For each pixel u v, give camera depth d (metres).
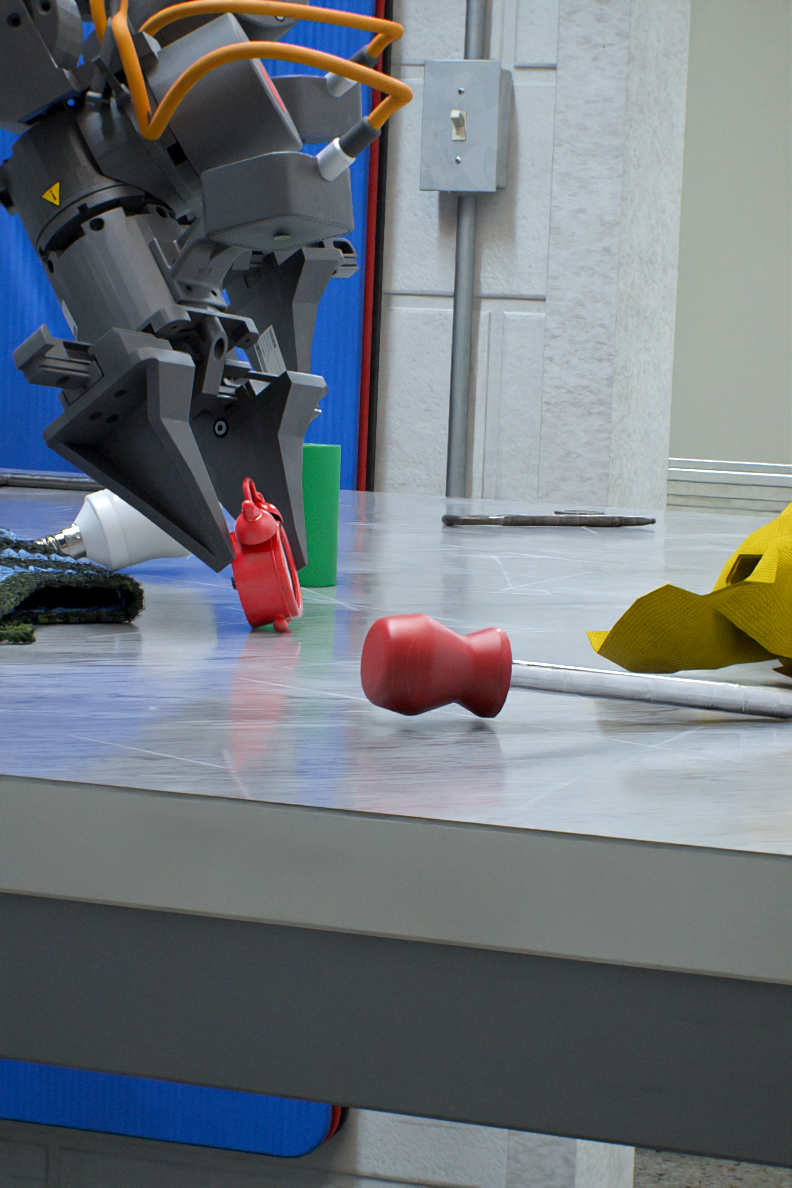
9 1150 2.889
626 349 2.662
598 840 0.729
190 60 1.188
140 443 1.155
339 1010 0.767
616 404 2.641
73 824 0.778
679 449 3.485
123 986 0.788
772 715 0.948
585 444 2.638
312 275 1.377
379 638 0.901
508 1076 0.752
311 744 0.859
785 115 3.413
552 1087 0.748
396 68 2.683
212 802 0.764
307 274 1.374
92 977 0.791
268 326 1.386
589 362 2.631
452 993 0.756
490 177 2.611
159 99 1.186
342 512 1.811
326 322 2.637
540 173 2.645
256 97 1.183
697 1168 3.588
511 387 2.669
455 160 2.619
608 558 1.552
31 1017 0.798
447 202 2.674
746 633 1.018
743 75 3.426
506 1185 2.716
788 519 1.093
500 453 2.678
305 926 0.758
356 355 2.631
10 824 0.784
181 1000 0.782
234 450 1.204
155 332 1.156
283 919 0.759
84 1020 0.792
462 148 2.617
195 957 0.780
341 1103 0.769
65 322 2.716
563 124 2.621
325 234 1.166
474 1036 0.754
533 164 2.646
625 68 2.600
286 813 0.757
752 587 0.996
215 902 0.765
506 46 2.650
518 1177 2.711
